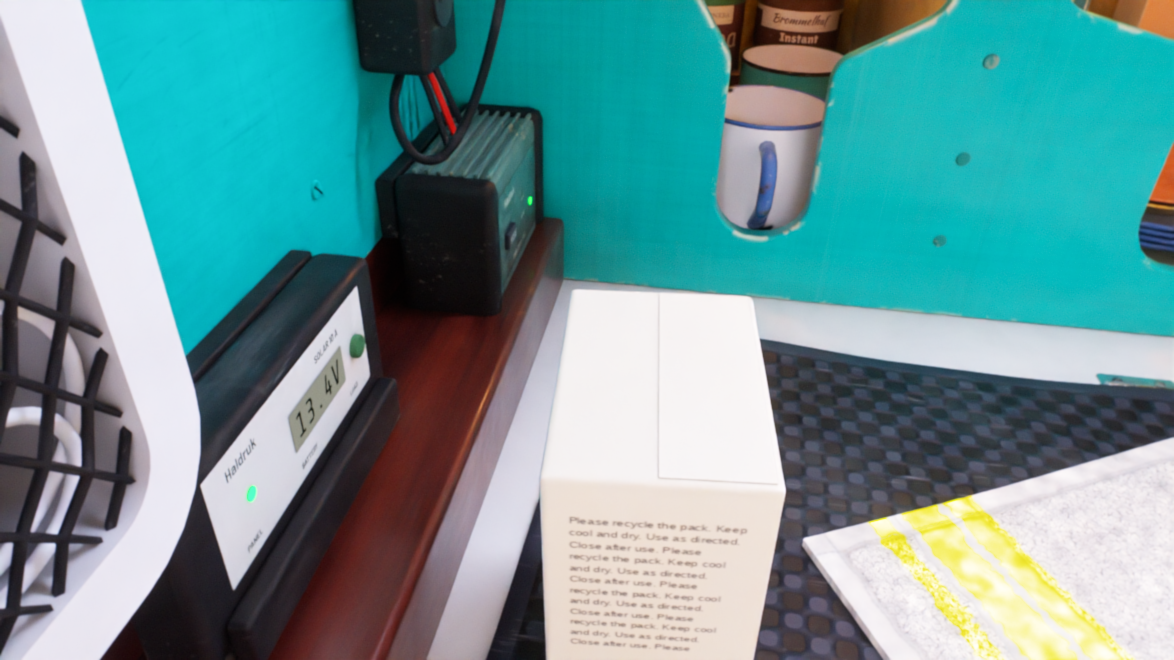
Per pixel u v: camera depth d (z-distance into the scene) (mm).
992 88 433
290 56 296
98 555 157
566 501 205
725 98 457
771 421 220
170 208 237
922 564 332
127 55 214
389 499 303
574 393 229
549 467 204
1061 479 376
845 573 327
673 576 218
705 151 474
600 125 475
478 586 327
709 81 453
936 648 299
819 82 587
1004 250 479
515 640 302
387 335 394
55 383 142
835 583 323
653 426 217
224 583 228
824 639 306
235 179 269
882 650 299
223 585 228
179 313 247
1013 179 457
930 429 410
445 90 423
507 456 391
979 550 339
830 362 453
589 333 253
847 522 356
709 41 442
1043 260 479
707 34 440
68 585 151
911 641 301
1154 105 426
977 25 418
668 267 518
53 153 134
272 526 252
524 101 475
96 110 142
